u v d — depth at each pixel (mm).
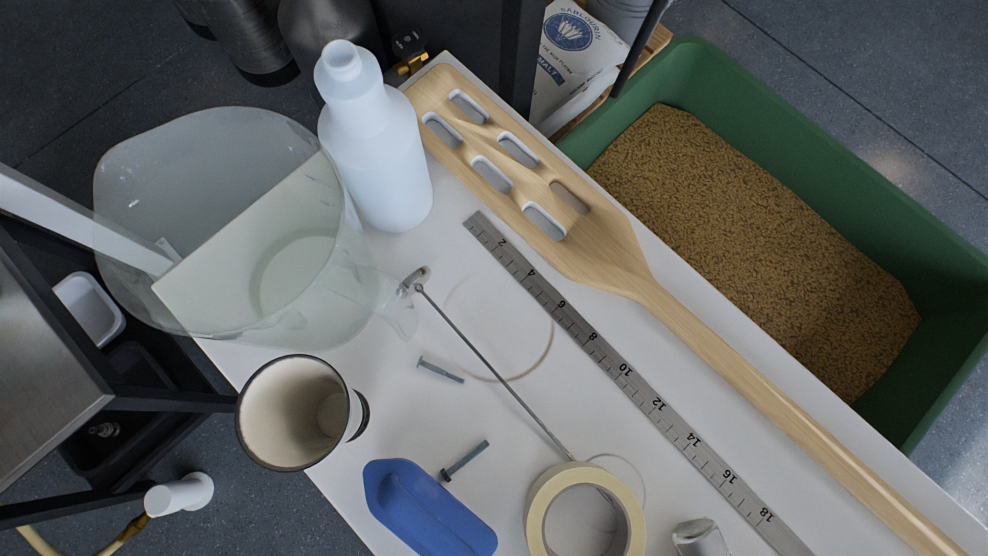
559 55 1293
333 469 527
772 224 1174
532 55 947
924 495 527
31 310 849
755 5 1748
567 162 625
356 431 494
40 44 1668
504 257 588
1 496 1303
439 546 440
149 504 1157
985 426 1381
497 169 606
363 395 544
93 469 1118
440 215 604
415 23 1115
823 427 544
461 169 602
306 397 493
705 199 1174
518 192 595
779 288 1122
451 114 621
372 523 513
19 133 1580
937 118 1637
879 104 1648
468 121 619
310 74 1167
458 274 585
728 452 536
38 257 1474
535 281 580
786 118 1085
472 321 570
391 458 502
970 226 1538
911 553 513
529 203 598
